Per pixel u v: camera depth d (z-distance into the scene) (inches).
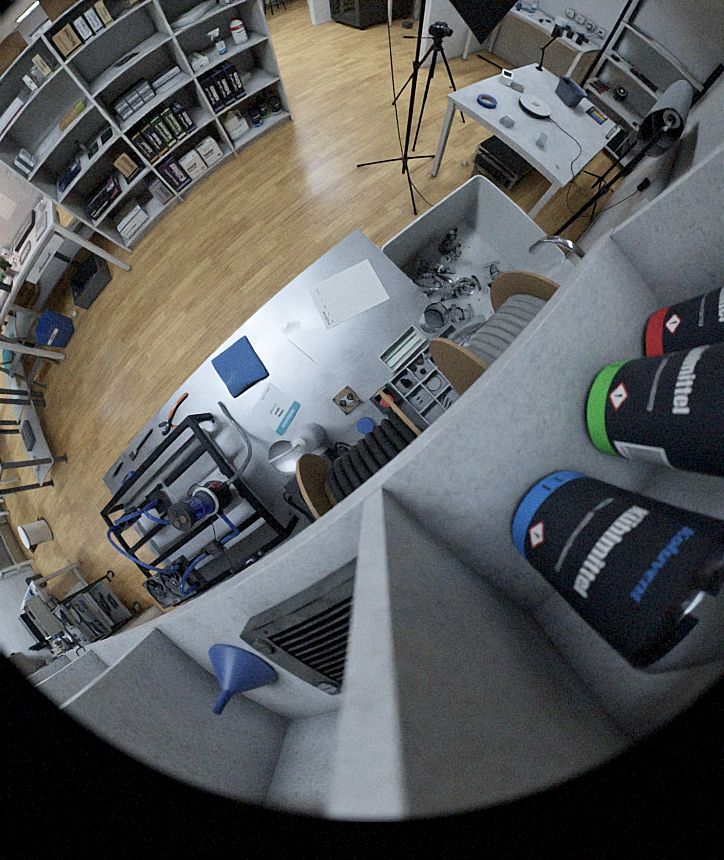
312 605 6.44
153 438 32.98
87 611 34.33
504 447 8.44
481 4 23.91
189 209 78.56
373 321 35.72
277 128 83.91
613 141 76.64
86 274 73.30
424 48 80.35
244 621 7.15
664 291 8.66
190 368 69.97
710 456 3.22
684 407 4.20
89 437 65.63
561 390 8.73
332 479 12.81
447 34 47.60
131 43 32.00
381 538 5.04
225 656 6.16
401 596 3.33
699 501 4.88
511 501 8.11
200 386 34.34
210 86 53.42
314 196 78.30
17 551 45.40
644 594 2.16
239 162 81.40
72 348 70.83
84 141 44.25
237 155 80.99
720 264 5.42
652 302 9.29
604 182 74.10
